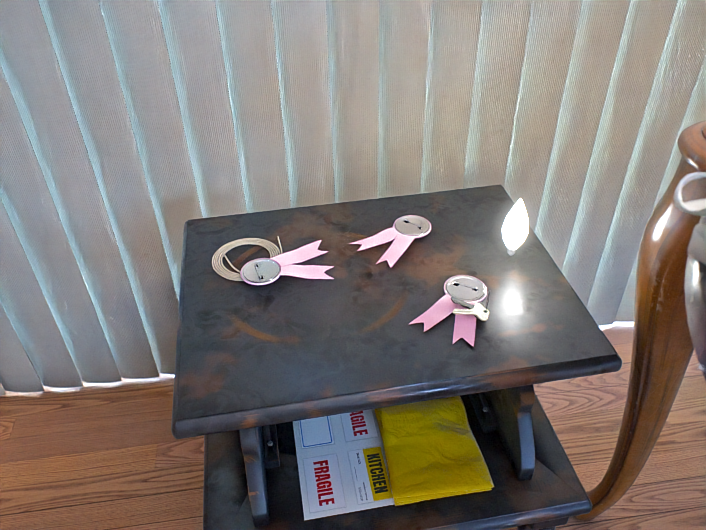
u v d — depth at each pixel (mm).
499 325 789
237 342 775
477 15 974
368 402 712
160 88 978
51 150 1022
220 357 756
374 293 841
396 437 970
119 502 1155
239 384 723
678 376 828
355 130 1070
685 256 695
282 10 937
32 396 1354
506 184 1193
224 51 967
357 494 912
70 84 965
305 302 830
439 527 876
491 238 931
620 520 1108
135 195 1089
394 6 953
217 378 731
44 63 932
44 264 1158
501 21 988
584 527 1099
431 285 851
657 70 1087
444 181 1160
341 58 992
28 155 1017
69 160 1033
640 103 1112
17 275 1160
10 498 1166
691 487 1155
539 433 990
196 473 1198
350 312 813
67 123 993
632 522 1105
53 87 955
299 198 1147
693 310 391
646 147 1178
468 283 846
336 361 747
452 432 977
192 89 990
